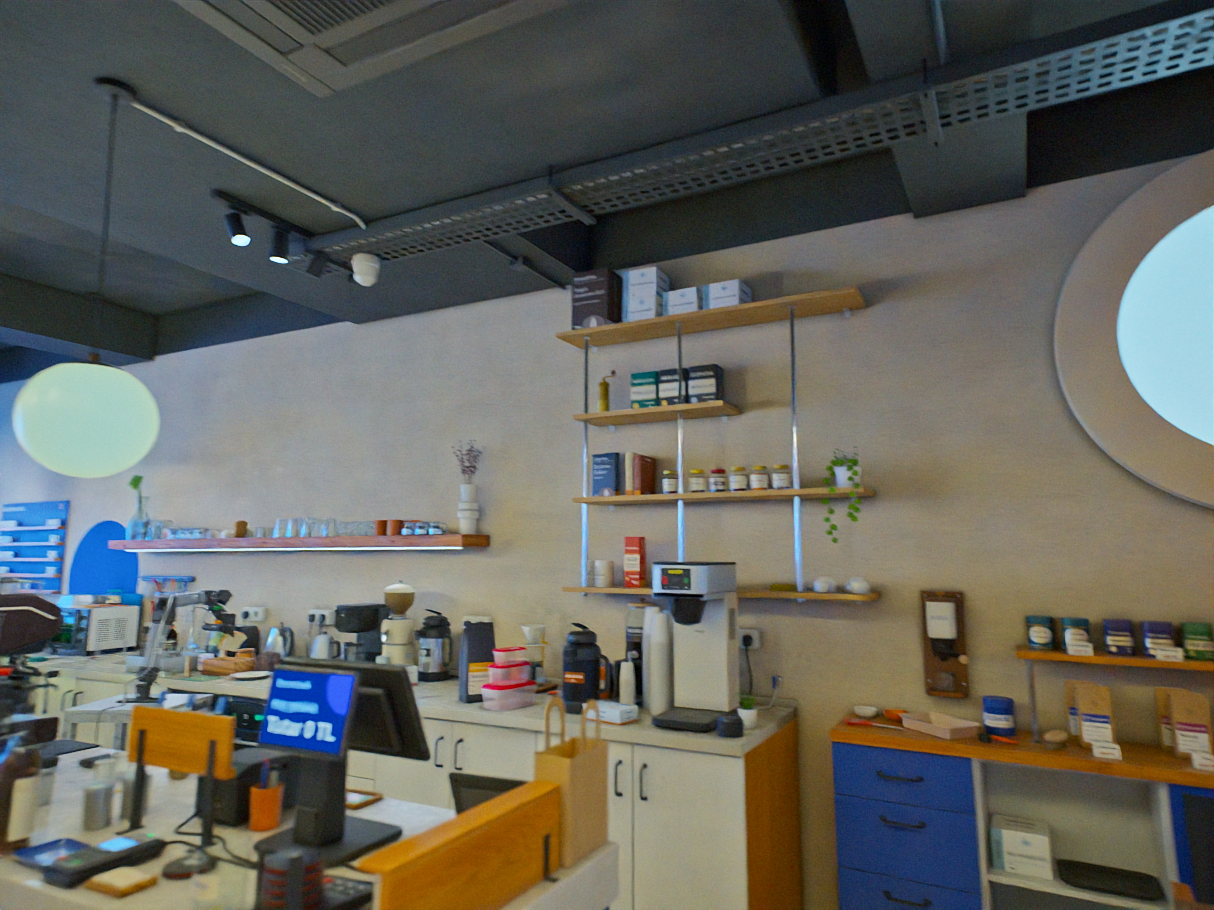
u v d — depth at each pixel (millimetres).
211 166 2840
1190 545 2703
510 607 3974
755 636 3317
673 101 2416
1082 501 2861
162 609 3749
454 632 4121
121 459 2210
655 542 3635
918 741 2700
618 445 3788
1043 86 2226
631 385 3619
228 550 5038
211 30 2118
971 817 2618
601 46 2161
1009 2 2009
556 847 1565
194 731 1773
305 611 4653
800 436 3371
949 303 3151
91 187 3018
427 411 4389
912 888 2676
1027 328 3010
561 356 4005
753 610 3380
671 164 2652
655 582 2917
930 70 2229
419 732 1722
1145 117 2916
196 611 5112
